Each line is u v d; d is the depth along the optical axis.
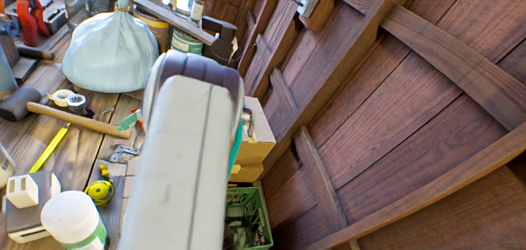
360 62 0.852
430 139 0.575
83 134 0.528
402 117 0.665
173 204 0.090
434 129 0.568
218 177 0.105
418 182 0.590
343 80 0.930
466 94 0.501
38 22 0.621
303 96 1.198
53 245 0.354
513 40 0.412
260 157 1.143
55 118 0.519
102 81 0.590
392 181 0.665
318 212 0.960
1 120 0.448
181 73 0.122
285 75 1.416
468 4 0.504
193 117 0.111
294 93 1.288
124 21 0.594
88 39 0.542
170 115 0.106
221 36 1.699
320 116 1.044
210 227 0.093
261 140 1.031
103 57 0.559
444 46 0.525
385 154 0.705
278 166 1.345
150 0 0.893
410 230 0.588
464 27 0.513
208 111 0.117
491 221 0.417
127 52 0.602
